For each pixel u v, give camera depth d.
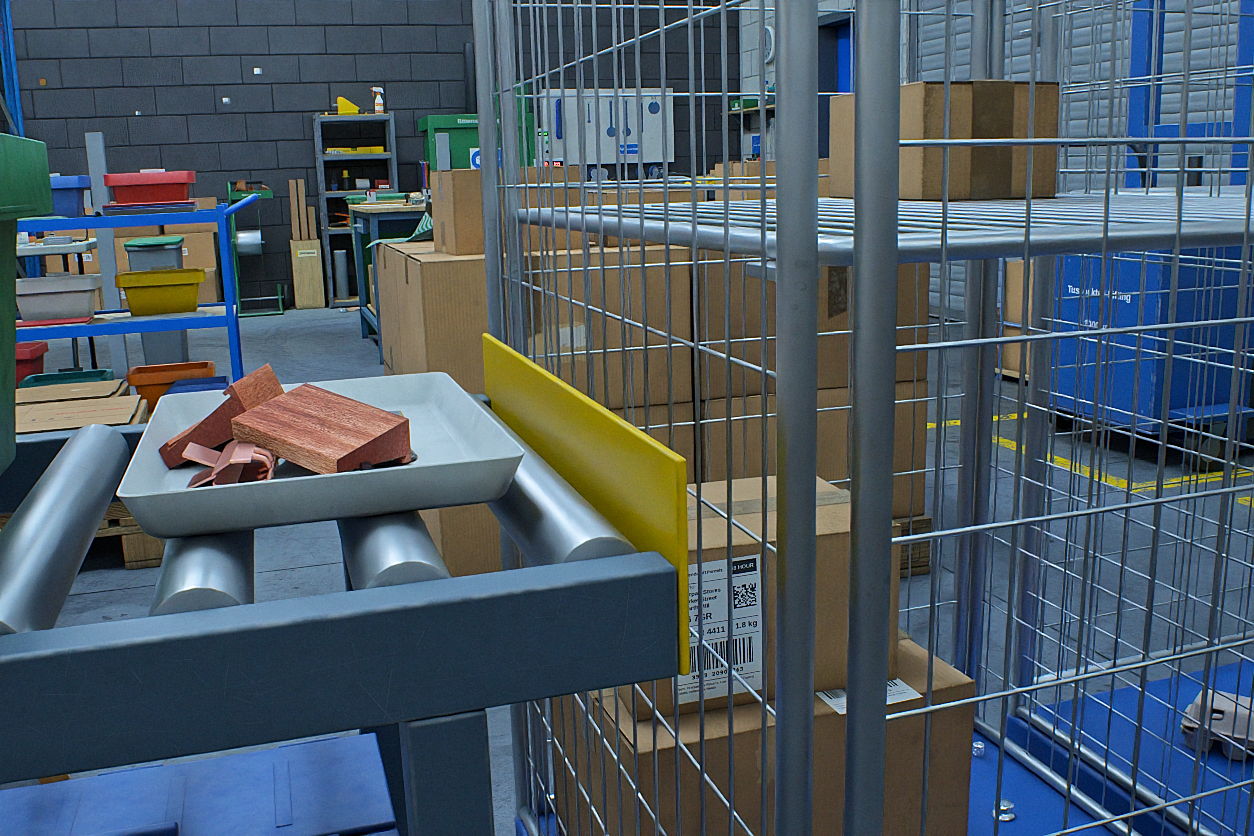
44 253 5.536
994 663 2.224
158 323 3.676
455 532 2.364
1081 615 0.625
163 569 0.570
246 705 0.503
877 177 0.524
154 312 3.924
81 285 3.799
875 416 0.548
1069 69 1.503
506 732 2.015
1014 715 1.651
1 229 0.712
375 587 0.546
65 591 0.596
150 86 8.581
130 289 3.873
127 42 8.466
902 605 2.540
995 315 1.499
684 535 0.553
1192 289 1.642
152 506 0.573
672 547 0.562
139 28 8.473
